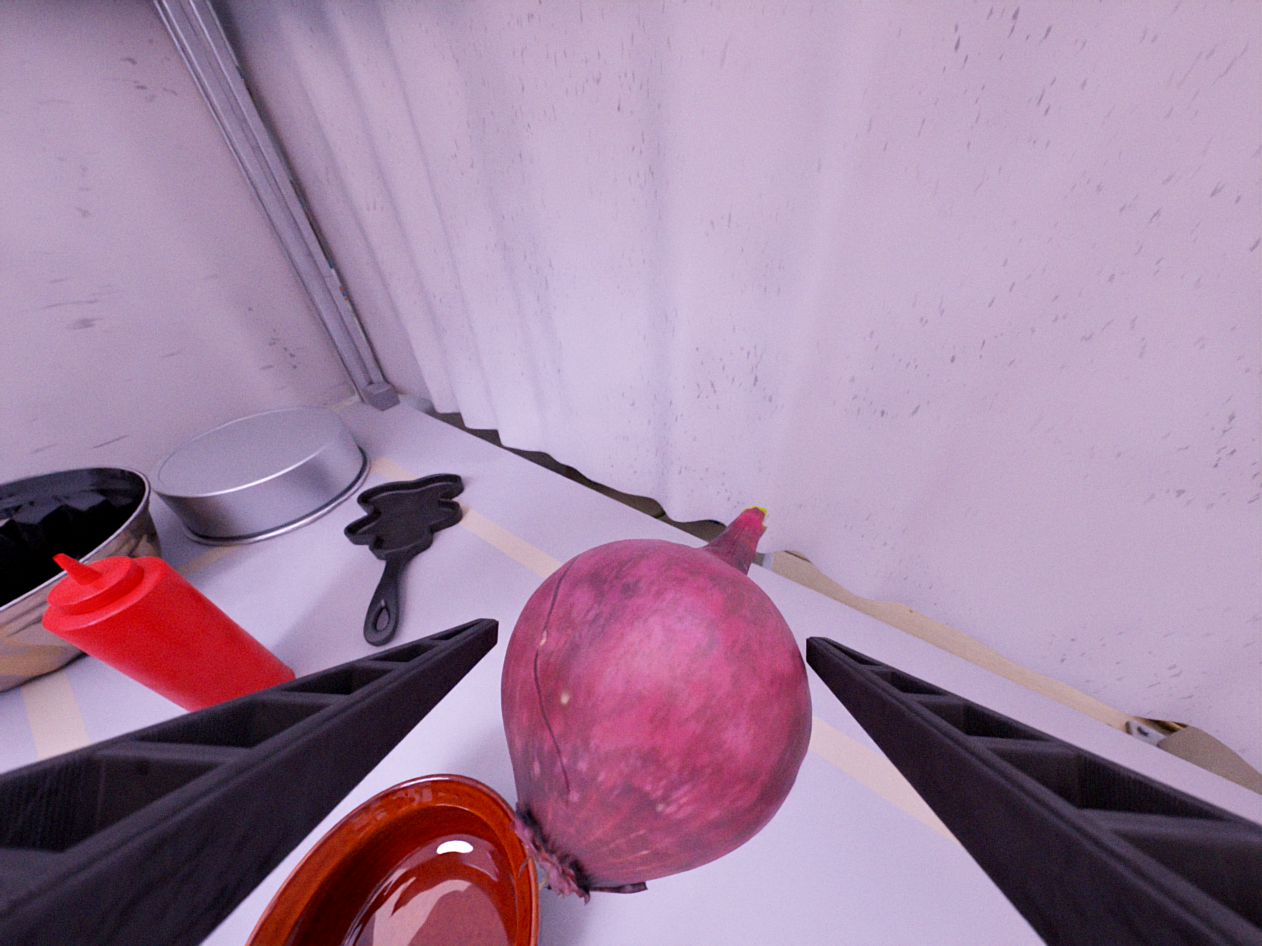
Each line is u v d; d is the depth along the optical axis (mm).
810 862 271
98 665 395
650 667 73
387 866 263
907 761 58
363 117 471
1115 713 965
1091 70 185
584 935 250
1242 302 204
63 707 366
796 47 240
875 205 258
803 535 449
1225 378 216
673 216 316
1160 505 253
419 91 399
